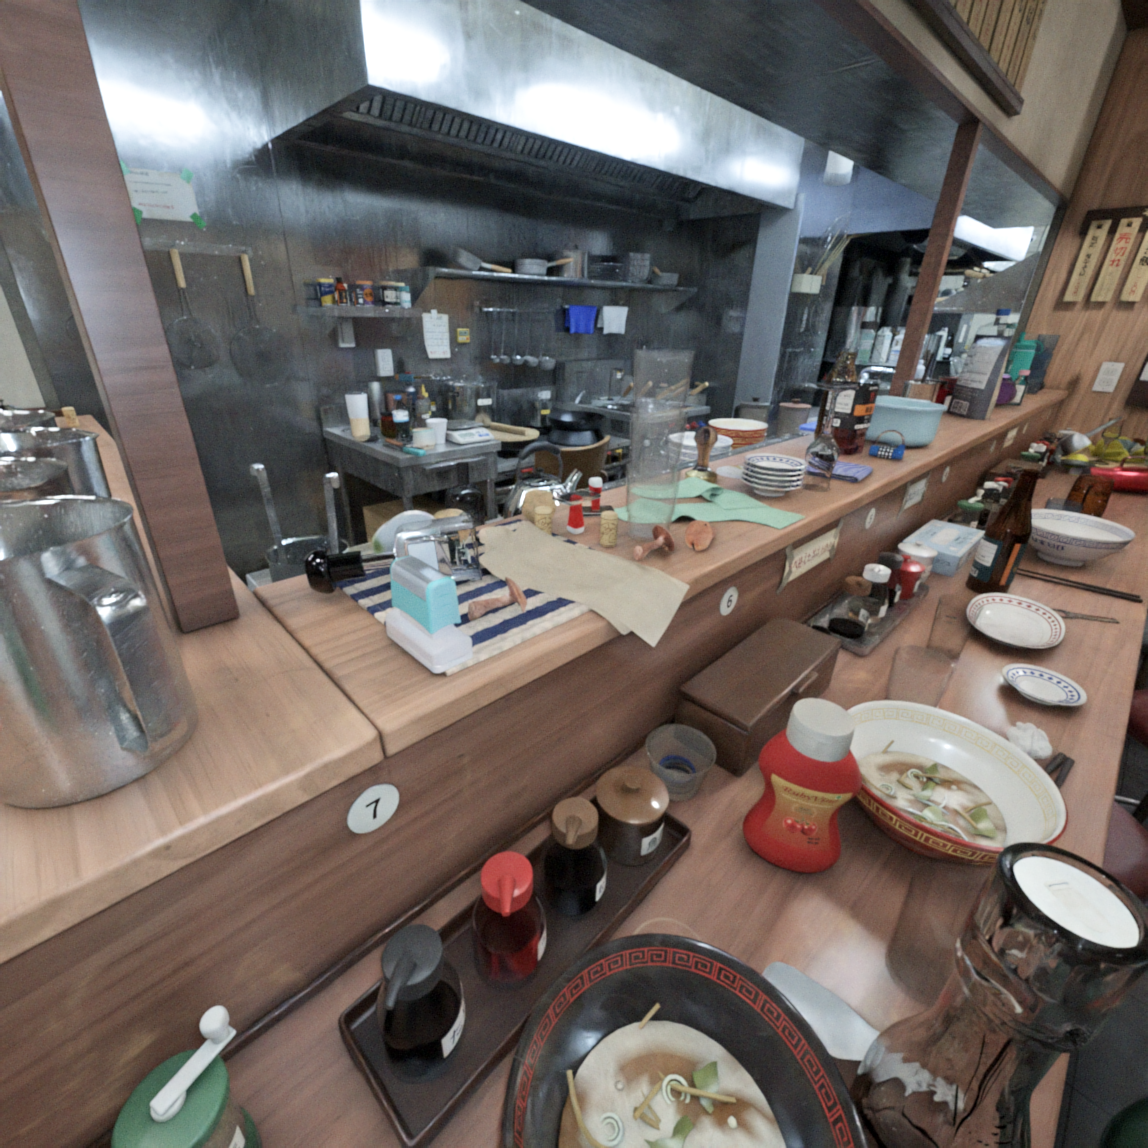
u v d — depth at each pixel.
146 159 1.939
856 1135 0.309
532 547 0.661
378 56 1.601
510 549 0.640
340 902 0.437
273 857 0.380
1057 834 0.491
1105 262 2.294
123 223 0.386
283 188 2.238
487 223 2.888
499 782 0.530
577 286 3.428
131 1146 0.294
